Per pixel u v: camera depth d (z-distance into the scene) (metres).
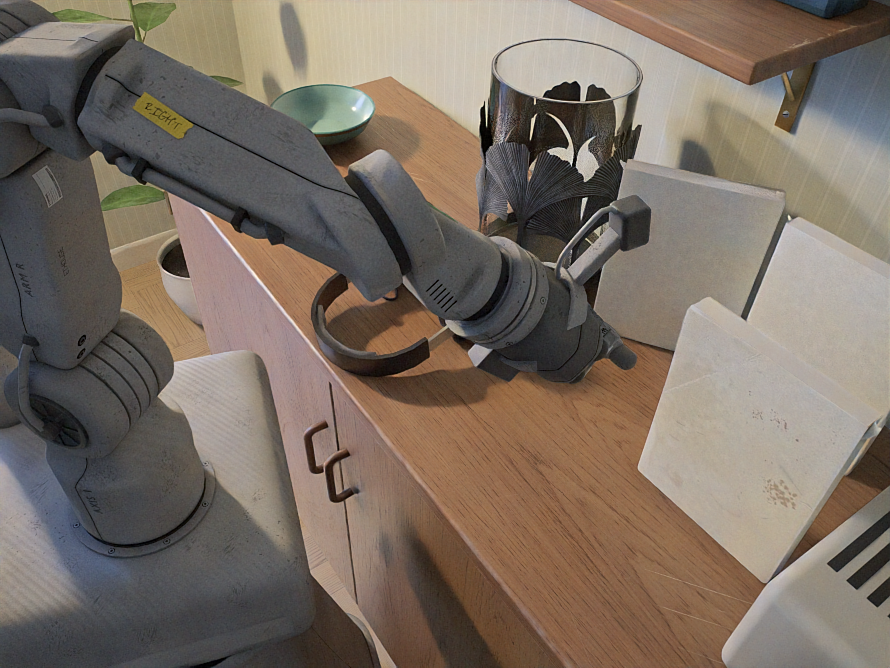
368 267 0.339
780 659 0.495
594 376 0.806
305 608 0.665
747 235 0.714
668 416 0.649
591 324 0.426
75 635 0.582
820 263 0.645
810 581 0.489
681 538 0.665
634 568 0.642
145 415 0.580
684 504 0.680
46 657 0.585
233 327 1.169
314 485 1.125
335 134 1.083
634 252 0.772
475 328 0.404
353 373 0.799
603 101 0.719
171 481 0.592
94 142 0.353
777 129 0.765
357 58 1.449
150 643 0.618
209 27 1.881
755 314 0.723
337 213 0.334
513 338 0.407
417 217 0.340
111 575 0.598
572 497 0.693
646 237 0.417
